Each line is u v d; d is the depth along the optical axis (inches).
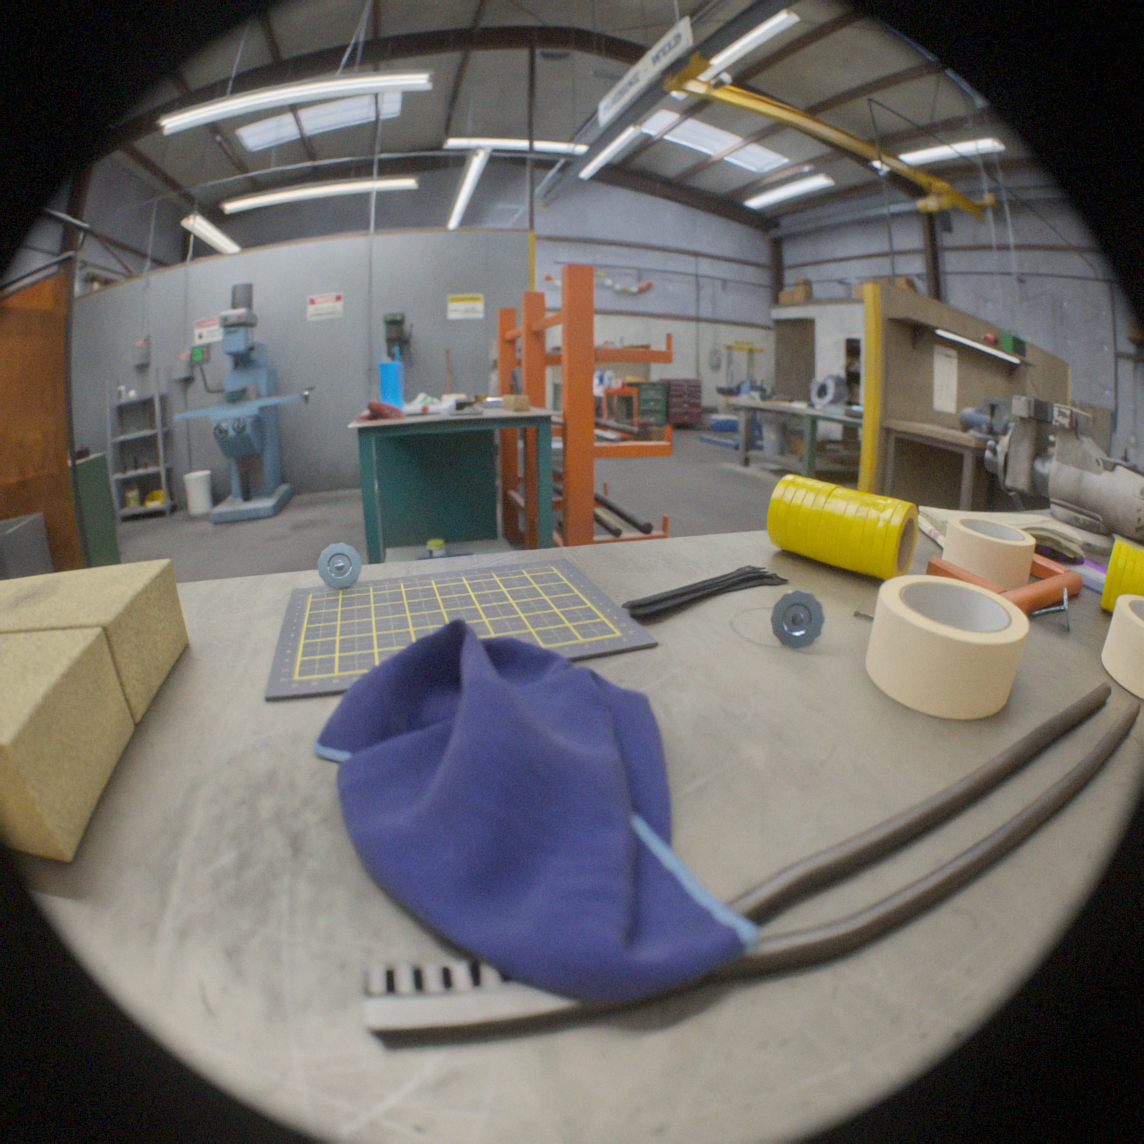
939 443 99.92
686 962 4.80
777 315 420.55
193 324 175.27
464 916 5.91
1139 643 8.77
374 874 6.67
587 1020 4.88
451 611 15.95
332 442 207.75
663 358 81.13
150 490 188.10
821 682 12.07
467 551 113.56
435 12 144.86
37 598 9.82
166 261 266.18
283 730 10.33
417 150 318.45
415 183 214.45
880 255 302.72
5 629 7.99
